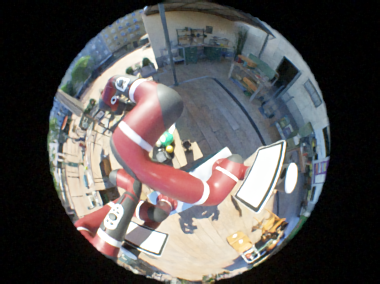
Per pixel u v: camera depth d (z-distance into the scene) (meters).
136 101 0.190
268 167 0.178
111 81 0.185
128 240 0.084
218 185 0.294
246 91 1.853
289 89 1.121
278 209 0.826
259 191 0.155
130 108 0.412
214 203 0.266
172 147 0.682
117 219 0.102
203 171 0.665
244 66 1.187
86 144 0.844
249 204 0.154
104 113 1.122
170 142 0.675
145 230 0.193
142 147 0.144
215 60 2.285
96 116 0.989
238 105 1.708
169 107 0.162
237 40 1.321
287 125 1.102
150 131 0.149
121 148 0.119
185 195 0.194
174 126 0.775
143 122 0.137
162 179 0.162
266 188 0.137
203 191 0.235
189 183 0.211
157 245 0.119
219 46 1.601
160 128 0.168
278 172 0.124
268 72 0.875
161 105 0.151
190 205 0.589
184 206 0.588
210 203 0.257
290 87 0.997
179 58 1.948
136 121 0.131
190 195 0.202
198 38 1.412
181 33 1.089
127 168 0.125
